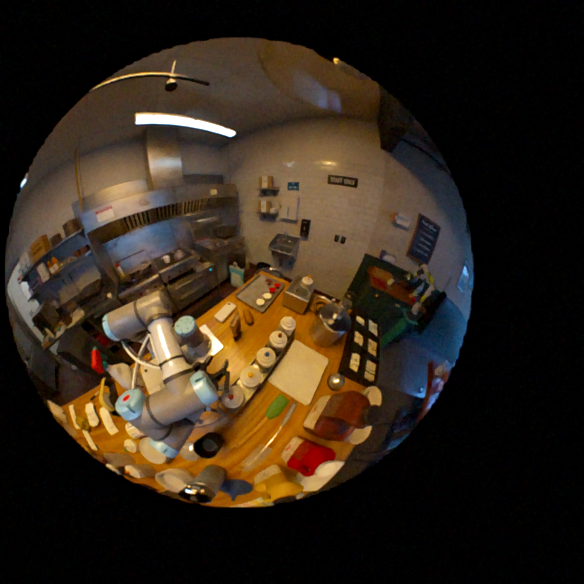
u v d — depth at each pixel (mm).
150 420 77
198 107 633
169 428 92
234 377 407
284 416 254
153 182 1183
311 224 1616
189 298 1938
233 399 237
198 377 149
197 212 2119
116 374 234
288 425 221
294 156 1235
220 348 514
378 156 493
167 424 88
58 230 524
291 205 1599
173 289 1651
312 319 608
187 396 120
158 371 368
